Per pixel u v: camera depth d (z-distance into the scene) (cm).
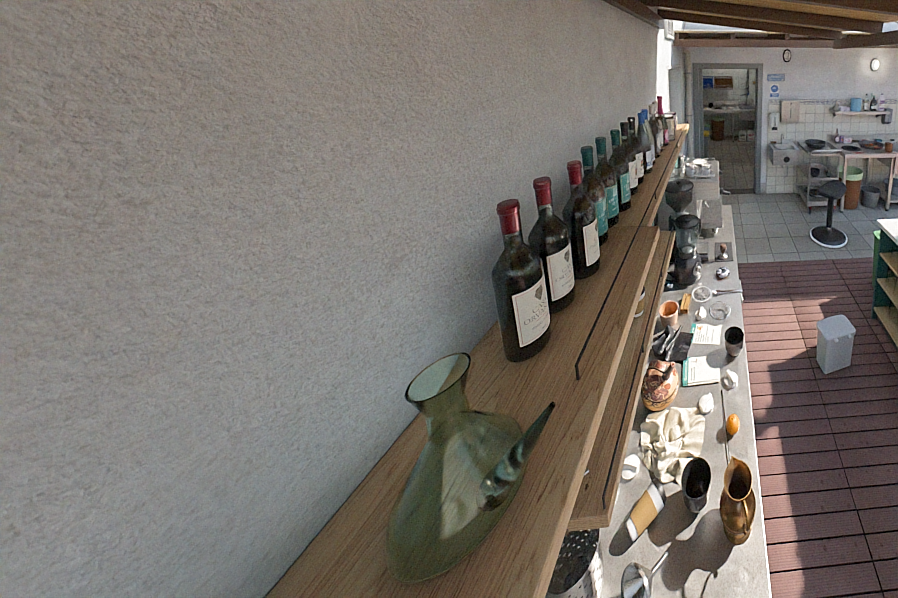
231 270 28.1
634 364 90.3
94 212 22.0
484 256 58.7
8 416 19.3
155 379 24.3
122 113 23.0
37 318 20.1
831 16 182.2
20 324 19.6
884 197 433.9
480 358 53.7
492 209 60.9
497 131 62.5
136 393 23.5
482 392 48.3
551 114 83.0
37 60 20.2
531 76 74.2
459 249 53.1
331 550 32.8
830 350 202.2
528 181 72.6
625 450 71.9
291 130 32.2
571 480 38.3
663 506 84.3
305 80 33.3
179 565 25.3
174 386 25.1
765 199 461.6
